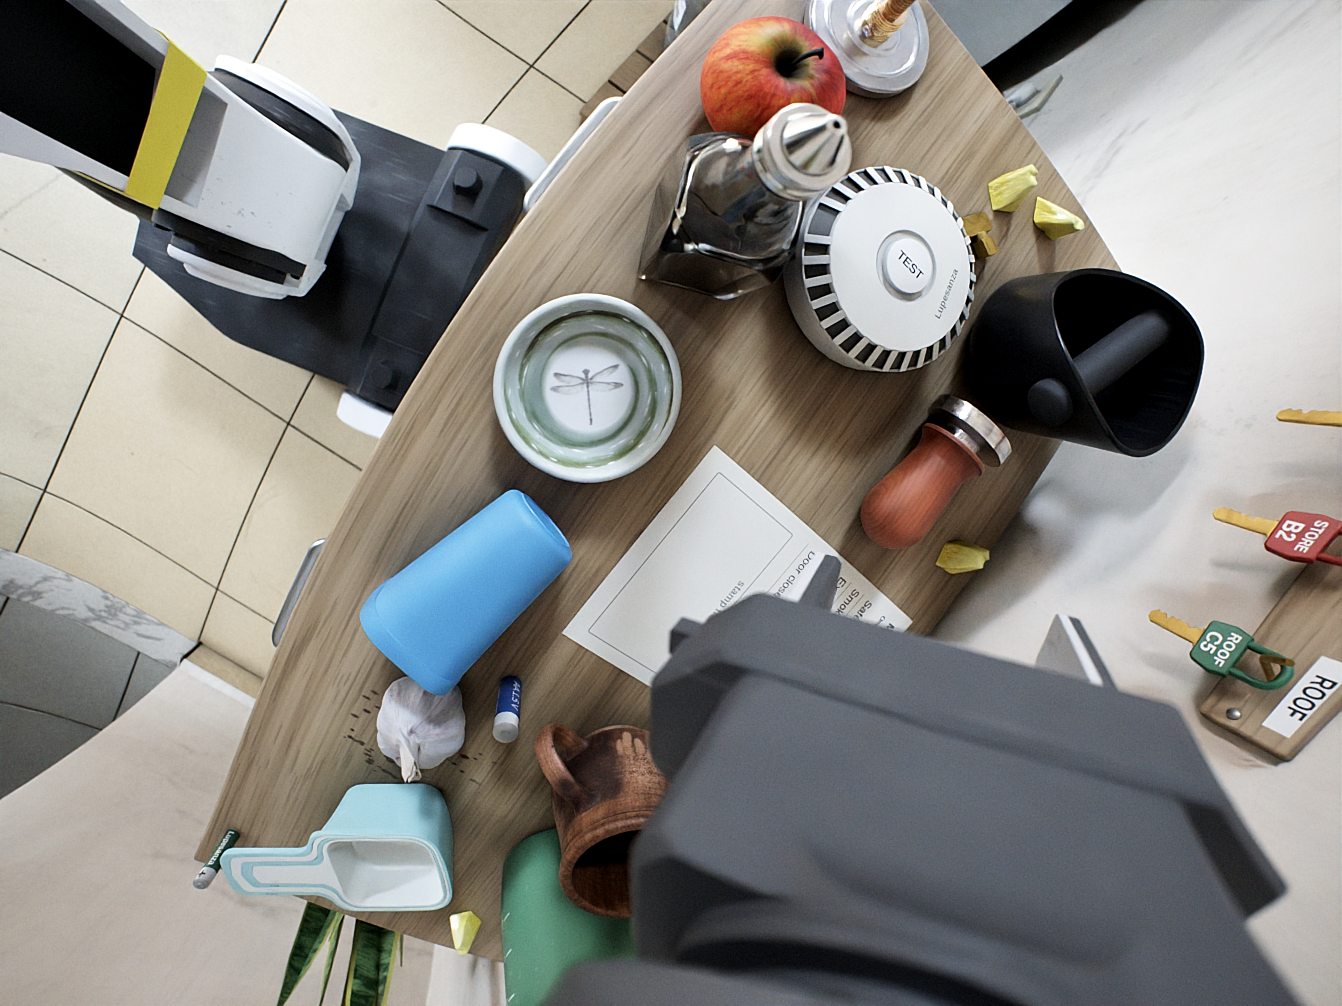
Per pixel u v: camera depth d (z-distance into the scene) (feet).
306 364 2.656
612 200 0.830
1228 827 0.209
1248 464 0.813
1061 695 0.280
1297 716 0.589
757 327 0.952
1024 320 0.870
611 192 0.826
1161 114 1.463
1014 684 0.290
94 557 3.042
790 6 0.774
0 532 2.854
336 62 2.566
